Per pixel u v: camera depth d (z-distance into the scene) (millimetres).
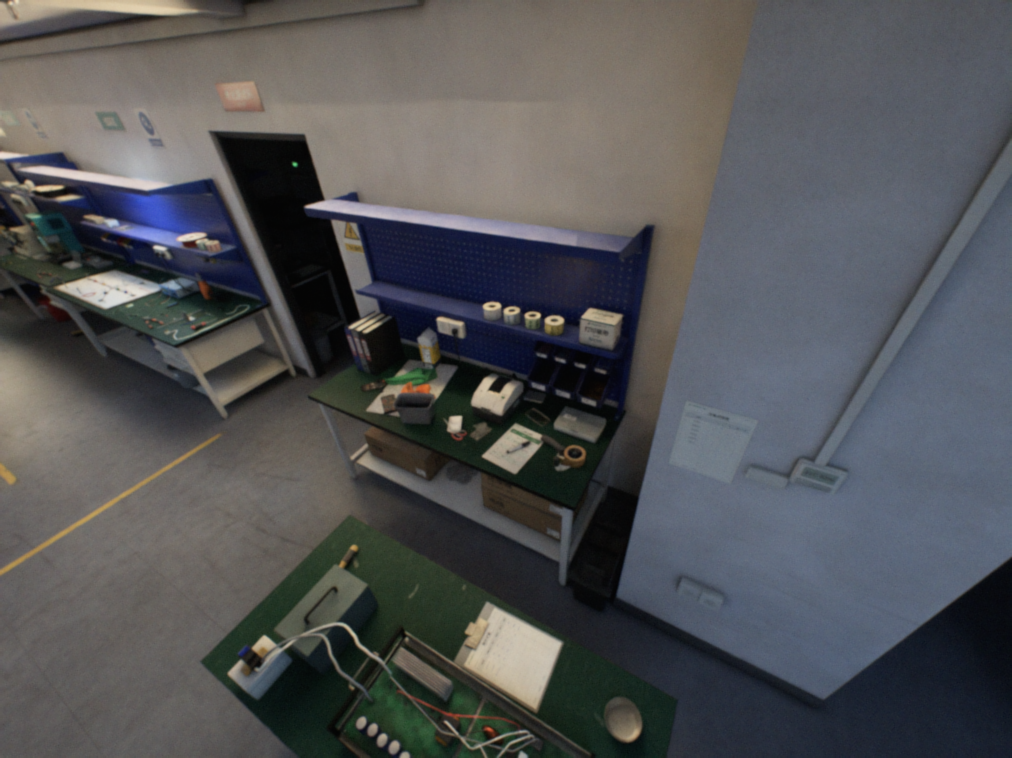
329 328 4549
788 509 1350
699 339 1178
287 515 2788
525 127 1761
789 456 1243
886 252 871
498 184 1967
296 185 6254
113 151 3539
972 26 665
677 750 1763
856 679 1945
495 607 1531
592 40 1482
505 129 1807
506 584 2360
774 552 1482
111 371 4295
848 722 1820
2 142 4598
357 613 1441
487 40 1648
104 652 2148
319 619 1363
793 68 789
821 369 1062
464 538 2604
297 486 2986
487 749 1136
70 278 4260
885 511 1191
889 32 709
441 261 2350
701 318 1141
